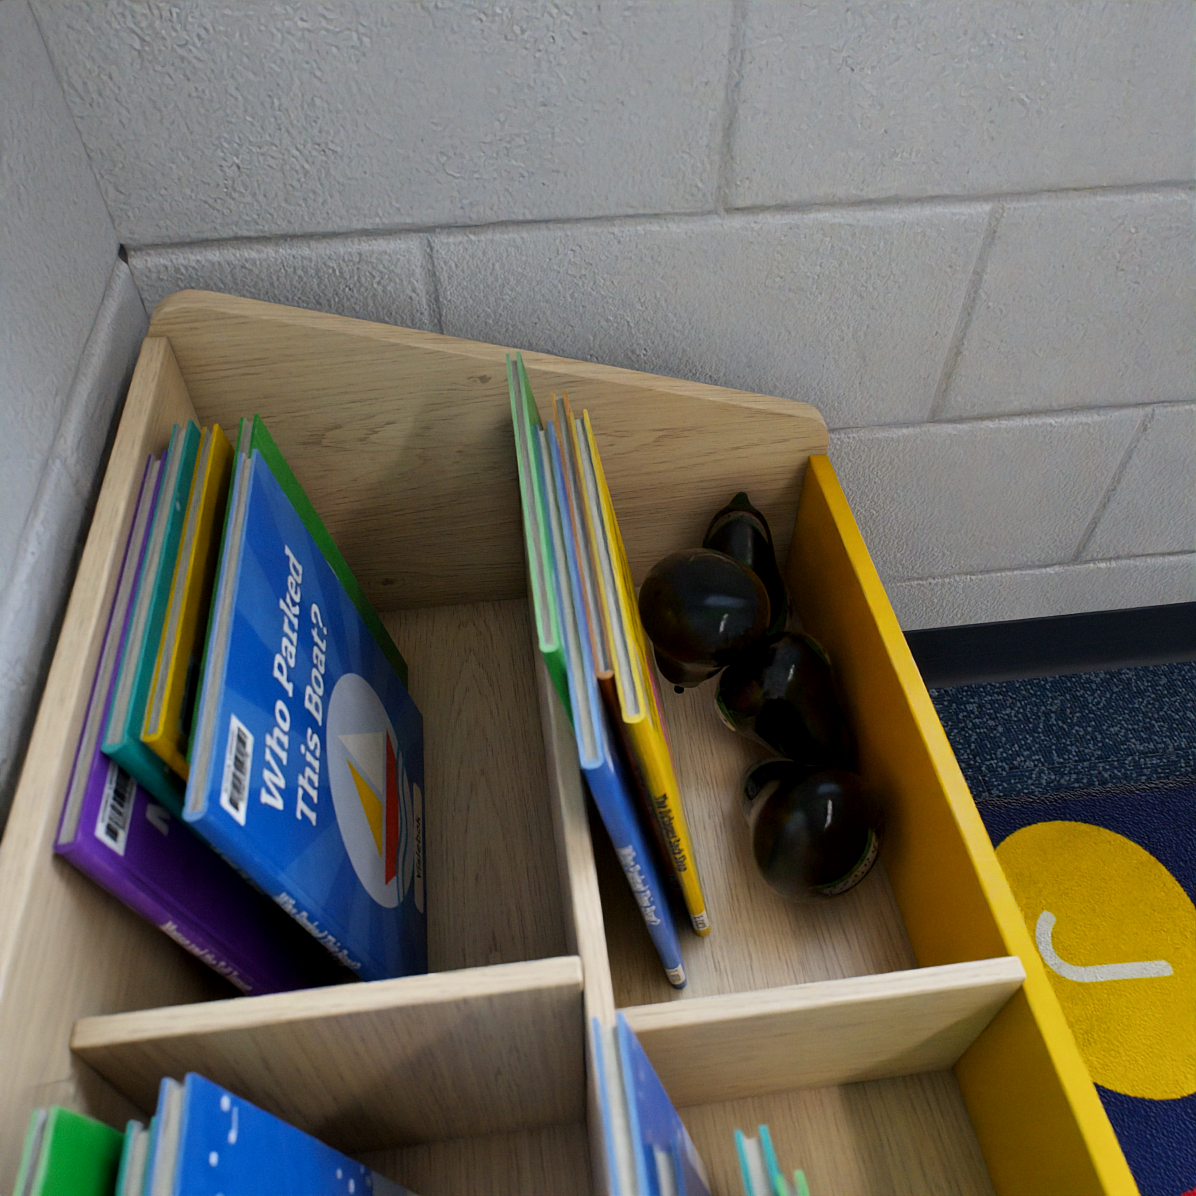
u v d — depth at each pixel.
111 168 0.615
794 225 0.704
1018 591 1.049
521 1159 0.564
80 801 0.420
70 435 0.547
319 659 0.571
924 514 0.942
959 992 0.494
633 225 0.691
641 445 0.731
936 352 0.803
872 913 0.660
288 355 0.638
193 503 0.548
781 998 0.485
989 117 0.664
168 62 0.576
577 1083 0.521
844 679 0.726
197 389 0.647
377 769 0.626
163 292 0.679
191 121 0.601
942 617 1.065
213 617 0.495
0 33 0.507
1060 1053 0.479
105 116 0.593
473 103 0.615
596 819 0.703
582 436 0.591
